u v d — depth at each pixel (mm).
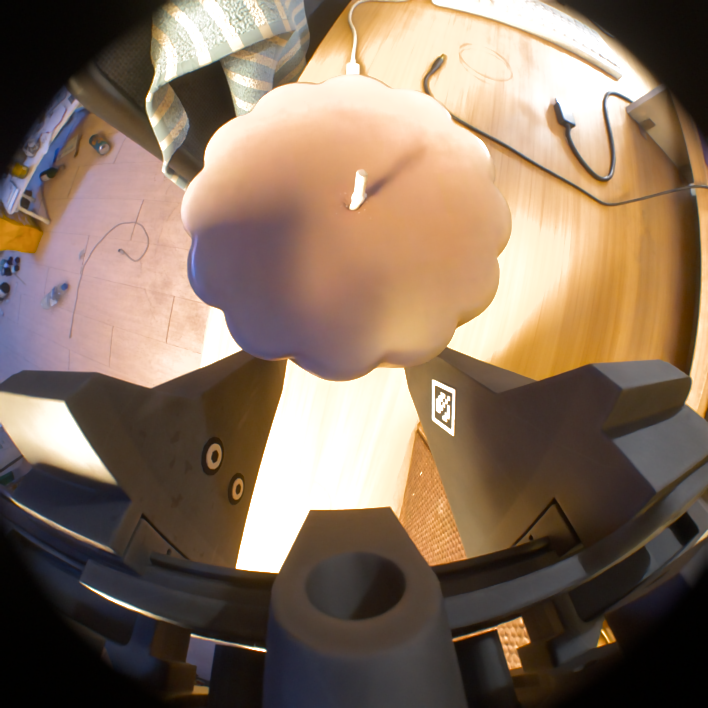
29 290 743
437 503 144
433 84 172
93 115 652
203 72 119
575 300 208
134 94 84
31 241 668
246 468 63
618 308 215
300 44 161
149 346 863
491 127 182
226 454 54
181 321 865
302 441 202
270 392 80
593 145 190
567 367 215
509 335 206
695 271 226
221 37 77
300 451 203
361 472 210
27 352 780
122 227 787
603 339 217
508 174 189
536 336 208
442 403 69
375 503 215
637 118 181
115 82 67
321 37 209
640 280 214
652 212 206
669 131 158
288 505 209
